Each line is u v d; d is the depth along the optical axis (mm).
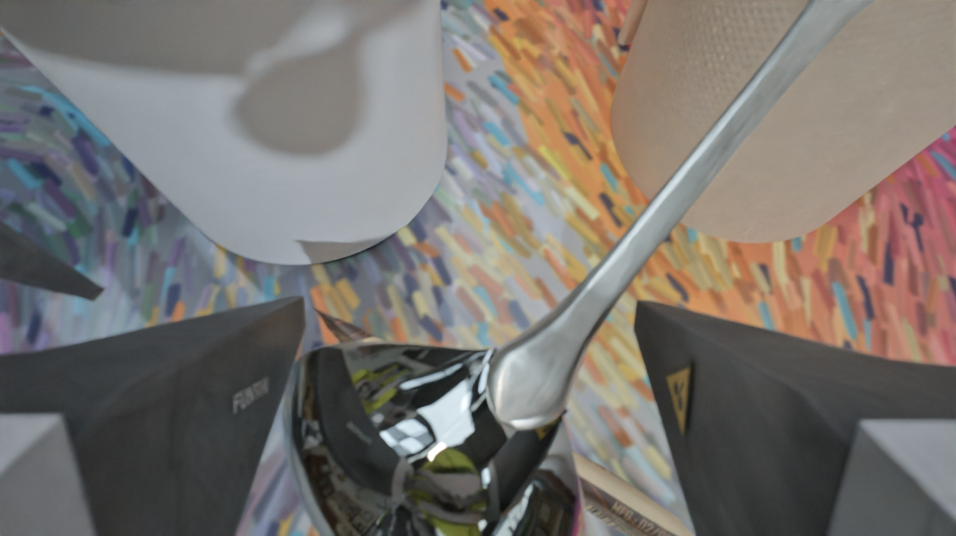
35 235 325
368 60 207
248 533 275
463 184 345
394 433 89
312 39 182
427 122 282
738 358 66
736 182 287
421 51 238
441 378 93
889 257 336
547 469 92
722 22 230
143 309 312
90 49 167
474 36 384
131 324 309
